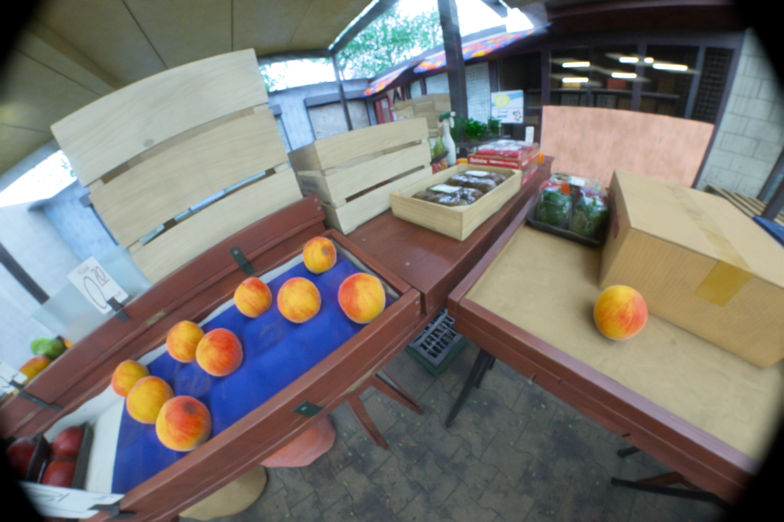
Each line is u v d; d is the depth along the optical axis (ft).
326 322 0.939
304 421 0.746
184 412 0.454
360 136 1.433
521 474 1.596
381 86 12.122
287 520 1.500
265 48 4.077
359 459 2.232
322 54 5.508
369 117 15.721
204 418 0.510
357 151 1.467
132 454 0.353
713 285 0.264
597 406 0.413
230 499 1.299
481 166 1.940
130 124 0.516
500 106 8.449
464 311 0.823
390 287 0.997
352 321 0.920
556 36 4.620
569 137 4.955
